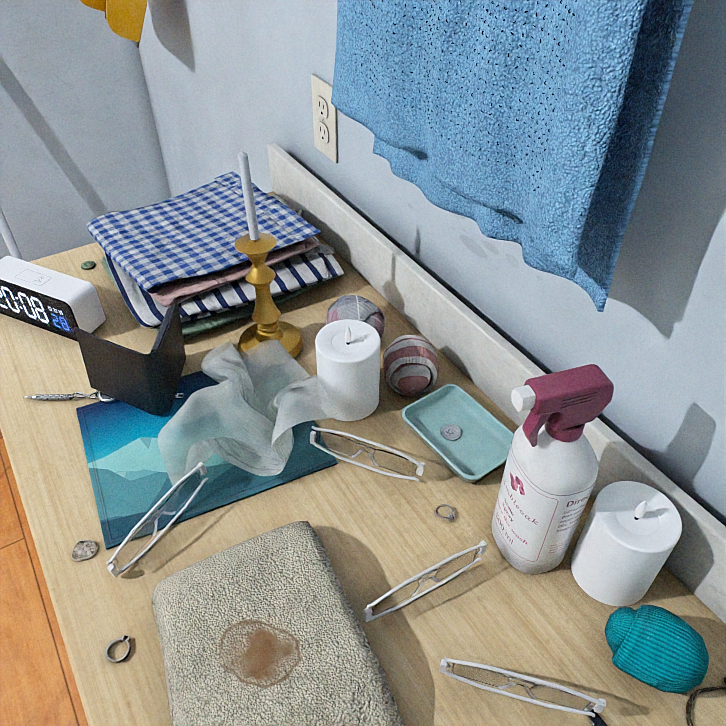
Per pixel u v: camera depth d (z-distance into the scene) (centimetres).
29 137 174.3
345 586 64.4
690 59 48.6
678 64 49.5
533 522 59.5
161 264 88.9
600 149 44.4
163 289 88.3
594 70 41.6
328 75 94.8
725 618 61.4
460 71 53.9
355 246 99.2
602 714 56.1
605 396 52.4
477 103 53.1
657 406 64.0
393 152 72.6
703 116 49.3
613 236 51.1
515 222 62.1
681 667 53.8
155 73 170.6
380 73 62.0
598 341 67.7
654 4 41.9
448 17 51.8
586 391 51.0
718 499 61.8
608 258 52.3
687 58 48.7
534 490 57.0
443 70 54.8
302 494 72.1
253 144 129.9
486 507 71.1
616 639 56.6
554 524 58.9
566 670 58.7
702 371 57.9
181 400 81.8
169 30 148.2
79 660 59.1
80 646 60.0
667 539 57.0
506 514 63.2
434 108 57.6
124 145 189.0
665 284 57.9
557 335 72.8
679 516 58.7
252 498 71.7
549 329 73.6
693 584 63.4
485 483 73.4
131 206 201.2
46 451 76.3
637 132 45.9
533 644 60.4
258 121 123.4
